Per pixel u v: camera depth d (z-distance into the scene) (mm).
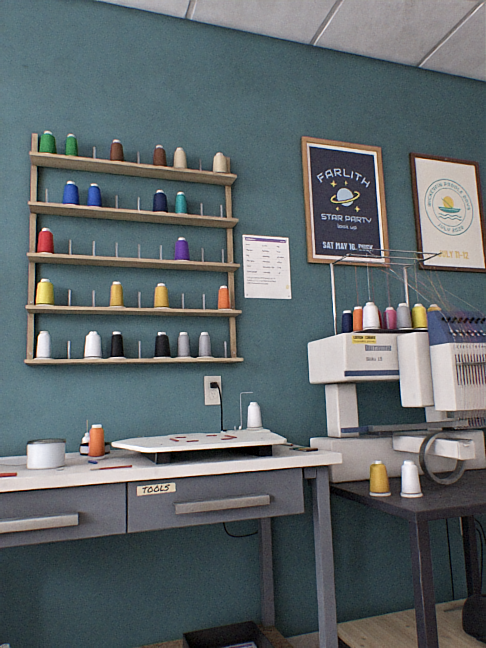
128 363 1922
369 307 1861
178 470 1329
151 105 2140
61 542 1797
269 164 2280
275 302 2193
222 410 1976
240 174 2227
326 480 1495
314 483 1500
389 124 2529
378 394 2290
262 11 2219
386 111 2535
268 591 1900
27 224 1913
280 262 2226
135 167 1977
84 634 1778
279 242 2238
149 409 1959
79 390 1888
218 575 1953
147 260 1928
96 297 1956
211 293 2106
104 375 1924
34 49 2016
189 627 1892
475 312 1789
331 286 2090
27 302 1874
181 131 2167
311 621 2043
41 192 1946
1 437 1783
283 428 2122
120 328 1968
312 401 2182
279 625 2000
